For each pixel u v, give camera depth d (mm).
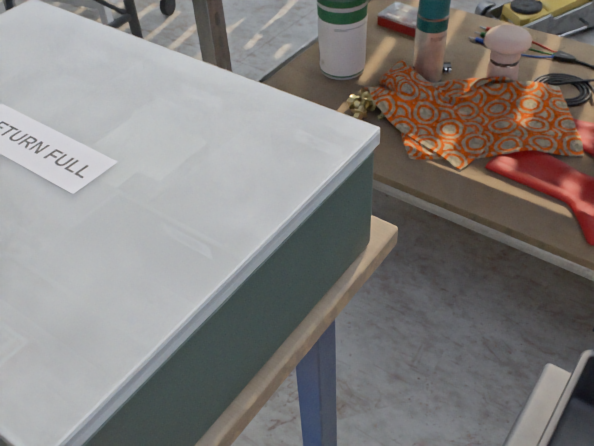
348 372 1239
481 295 1358
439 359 1251
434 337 1288
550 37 1511
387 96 1285
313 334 370
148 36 2201
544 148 1197
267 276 309
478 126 1272
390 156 1224
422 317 1324
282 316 341
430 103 1290
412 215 1536
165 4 2250
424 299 1356
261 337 330
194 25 2243
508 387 1203
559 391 354
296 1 2342
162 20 2278
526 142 1207
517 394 1192
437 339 1284
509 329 1294
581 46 1477
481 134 1253
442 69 1378
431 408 1178
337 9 1292
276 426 1165
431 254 1445
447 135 1243
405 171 1191
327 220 340
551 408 347
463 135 1237
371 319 1325
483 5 2121
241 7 2325
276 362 351
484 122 1280
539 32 1529
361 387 1215
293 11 2288
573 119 1263
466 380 1216
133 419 260
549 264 1411
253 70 2021
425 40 1308
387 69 1440
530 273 1395
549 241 1054
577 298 1343
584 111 1301
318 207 325
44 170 334
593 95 1339
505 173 1162
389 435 1145
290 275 329
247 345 320
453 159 1199
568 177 1149
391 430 1151
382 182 1195
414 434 1144
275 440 1146
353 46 1358
